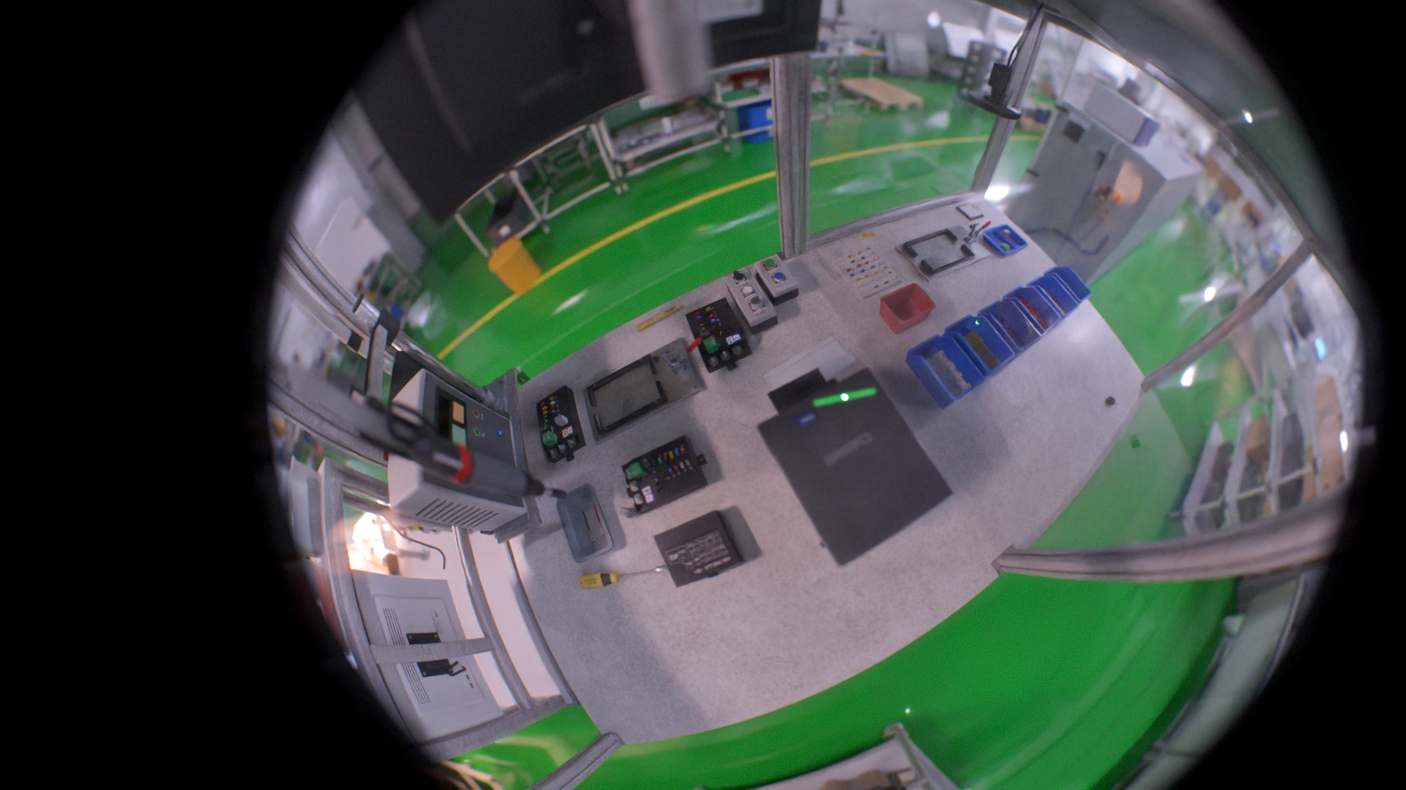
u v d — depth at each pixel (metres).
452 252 2.563
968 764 0.818
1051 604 1.278
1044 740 0.808
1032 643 1.182
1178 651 0.844
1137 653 0.976
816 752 0.939
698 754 0.879
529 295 2.136
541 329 1.984
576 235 2.438
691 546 0.562
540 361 1.868
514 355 1.884
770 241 2.330
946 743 0.926
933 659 1.200
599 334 1.966
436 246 2.714
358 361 1.778
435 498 0.278
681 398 0.720
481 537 0.618
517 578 0.590
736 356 0.759
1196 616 0.945
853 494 0.478
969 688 1.097
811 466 0.495
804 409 0.534
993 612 1.297
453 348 1.904
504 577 0.579
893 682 1.150
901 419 0.530
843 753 0.935
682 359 0.729
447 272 2.386
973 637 1.241
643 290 2.125
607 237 2.397
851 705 1.091
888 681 1.154
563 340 1.944
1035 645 1.173
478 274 2.306
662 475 0.623
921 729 0.994
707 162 2.885
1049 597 1.299
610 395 0.716
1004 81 0.401
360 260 1.158
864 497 0.476
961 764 0.826
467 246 2.570
